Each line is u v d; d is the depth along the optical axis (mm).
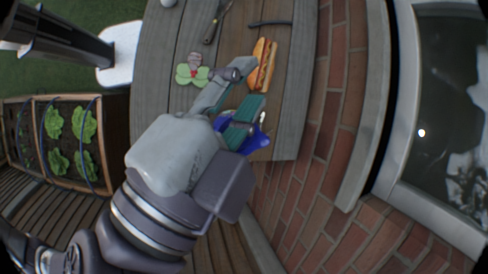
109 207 663
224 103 413
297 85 473
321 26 440
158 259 57
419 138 860
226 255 604
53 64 582
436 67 605
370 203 284
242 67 130
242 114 169
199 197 72
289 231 552
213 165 84
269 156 505
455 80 419
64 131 530
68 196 548
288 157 534
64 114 512
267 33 398
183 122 85
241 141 149
